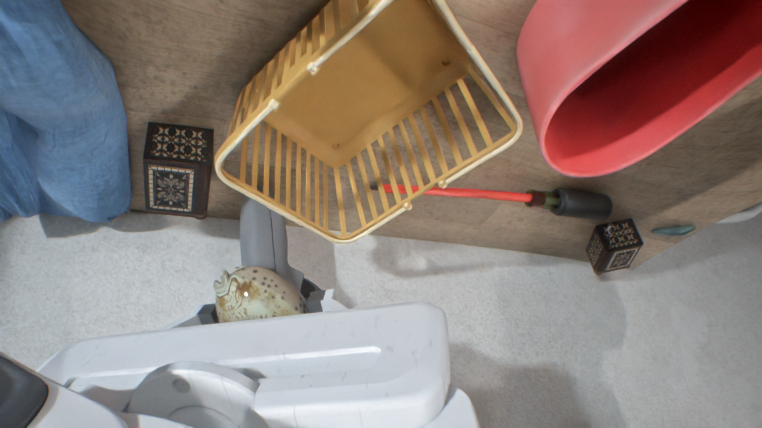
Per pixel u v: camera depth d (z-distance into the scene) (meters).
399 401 0.136
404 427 0.140
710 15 0.251
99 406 0.104
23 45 0.201
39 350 0.334
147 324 0.372
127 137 0.317
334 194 0.419
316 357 0.169
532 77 0.249
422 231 0.496
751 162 0.444
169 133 0.314
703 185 0.461
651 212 0.497
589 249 0.560
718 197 0.488
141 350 0.197
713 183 0.461
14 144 0.293
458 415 0.143
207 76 0.283
